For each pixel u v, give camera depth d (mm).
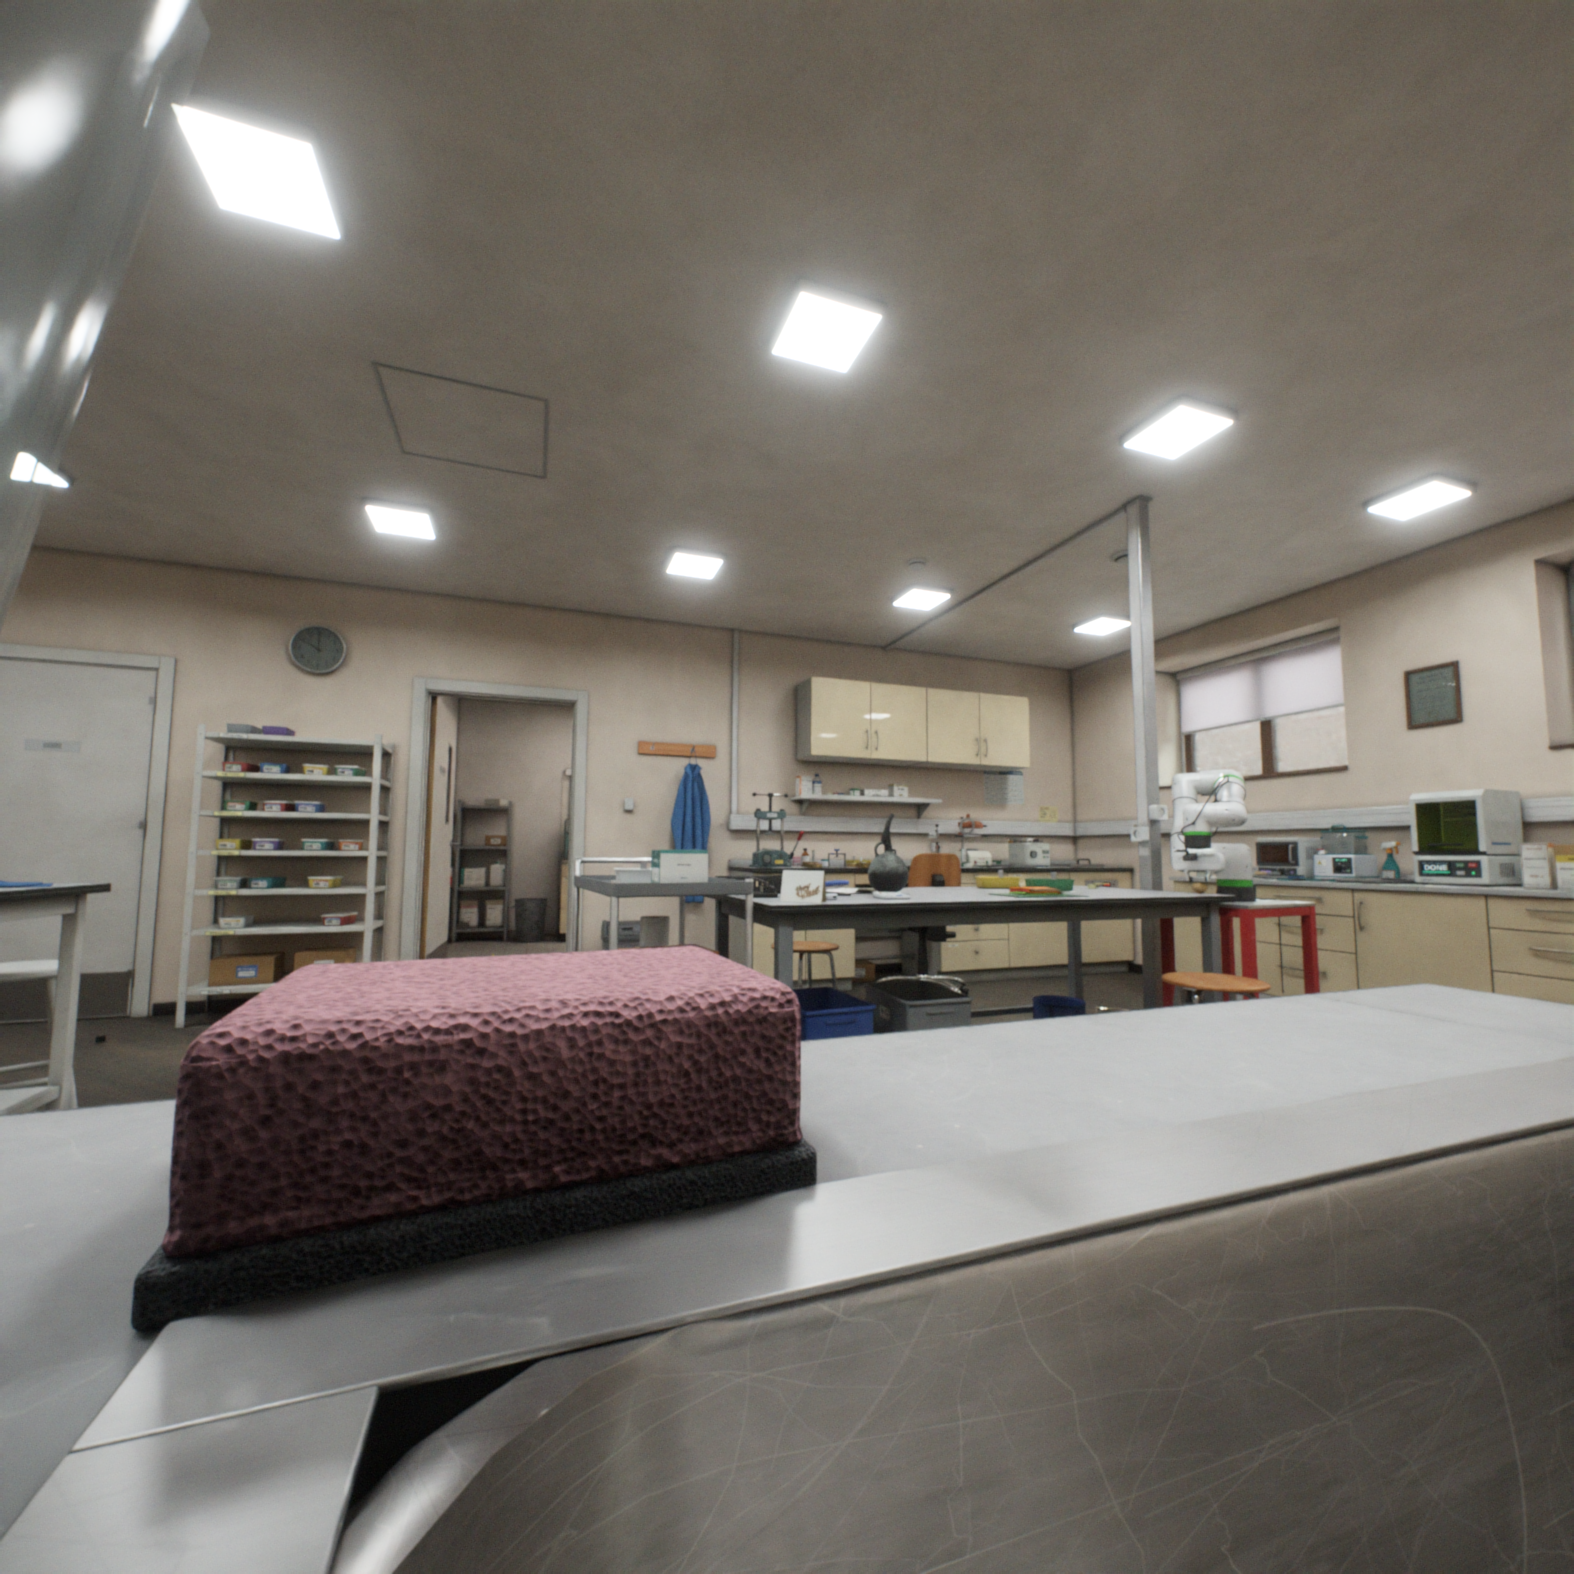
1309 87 1571
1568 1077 184
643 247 1996
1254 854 4794
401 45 1499
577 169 1769
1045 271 2071
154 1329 87
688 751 5188
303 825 4338
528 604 4881
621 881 2435
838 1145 142
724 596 4707
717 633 5355
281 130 1645
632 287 2138
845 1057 204
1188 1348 113
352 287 2144
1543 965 2947
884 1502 94
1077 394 2623
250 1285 90
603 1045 110
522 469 3159
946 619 5142
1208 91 1581
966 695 5708
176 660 4178
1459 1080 181
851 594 4657
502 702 7979
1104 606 4855
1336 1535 121
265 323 2293
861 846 5640
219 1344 82
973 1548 98
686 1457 85
